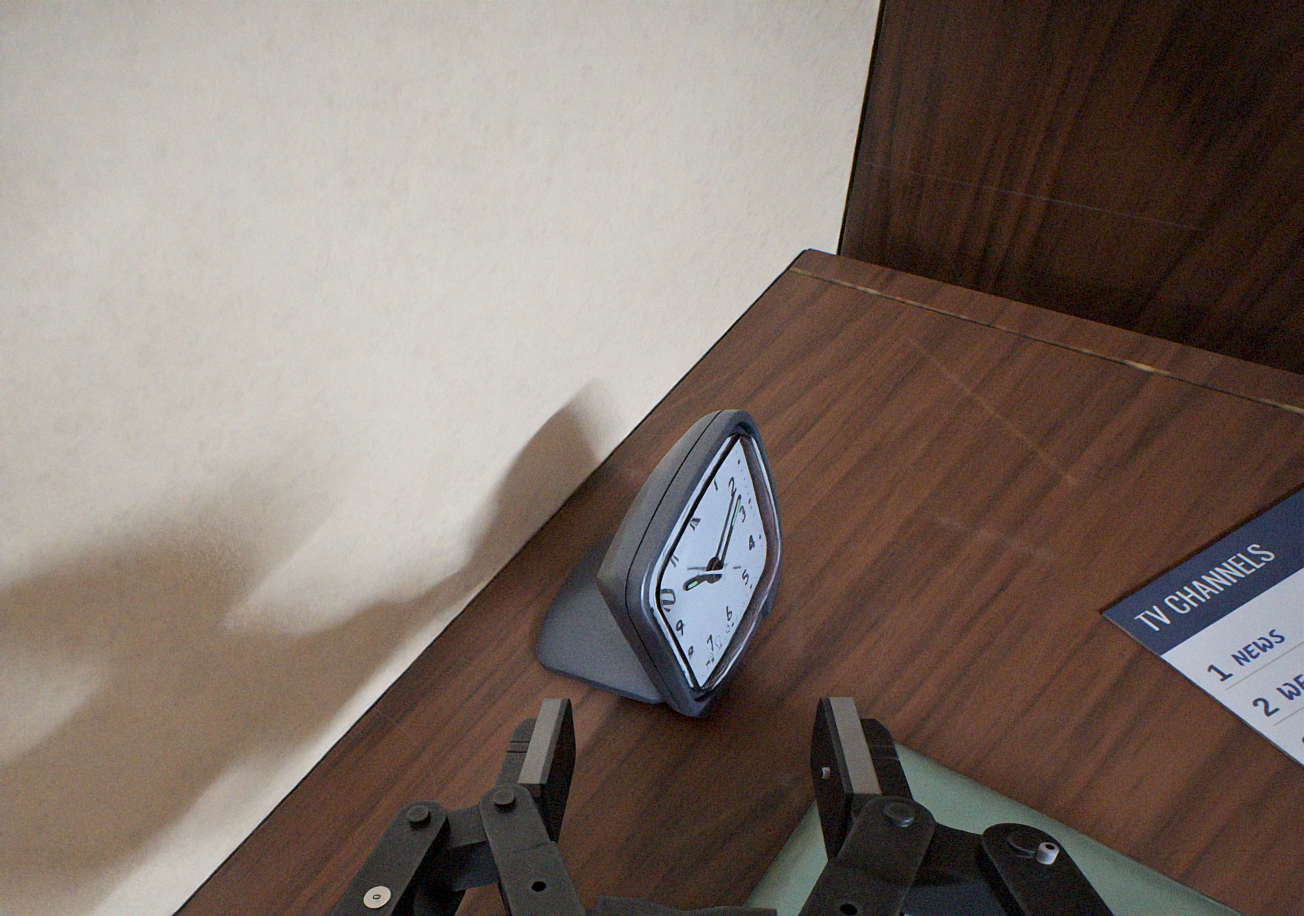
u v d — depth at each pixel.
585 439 0.312
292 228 0.176
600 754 0.273
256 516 0.217
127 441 0.178
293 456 0.214
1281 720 0.213
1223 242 0.264
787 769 0.250
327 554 0.246
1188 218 0.266
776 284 0.341
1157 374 0.269
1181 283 0.282
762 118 0.273
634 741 0.271
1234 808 0.209
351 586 0.263
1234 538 0.236
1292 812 0.204
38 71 0.130
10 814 0.217
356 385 0.215
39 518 0.174
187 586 0.214
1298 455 0.242
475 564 0.309
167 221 0.157
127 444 0.178
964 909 0.122
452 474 0.266
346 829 0.292
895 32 0.285
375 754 0.302
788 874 0.194
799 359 0.320
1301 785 0.206
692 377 0.334
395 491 0.251
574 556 0.313
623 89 0.221
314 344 0.198
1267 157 0.241
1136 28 0.239
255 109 0.156
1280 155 0.238
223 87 0.150
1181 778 0.215
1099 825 0.217
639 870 0.251
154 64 0.140
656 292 0.288
